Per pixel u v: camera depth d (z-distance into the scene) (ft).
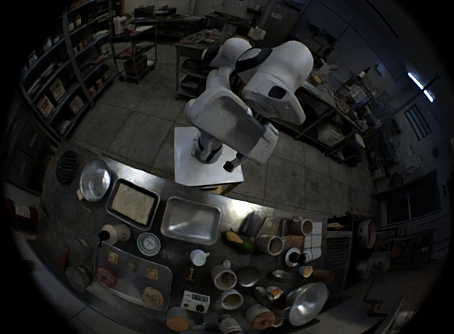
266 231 1.927
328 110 4.877
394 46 2.900
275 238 1.744
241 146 0.846
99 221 1.215
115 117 4.496
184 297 1.140
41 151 1.954
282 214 2.112
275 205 5.346
